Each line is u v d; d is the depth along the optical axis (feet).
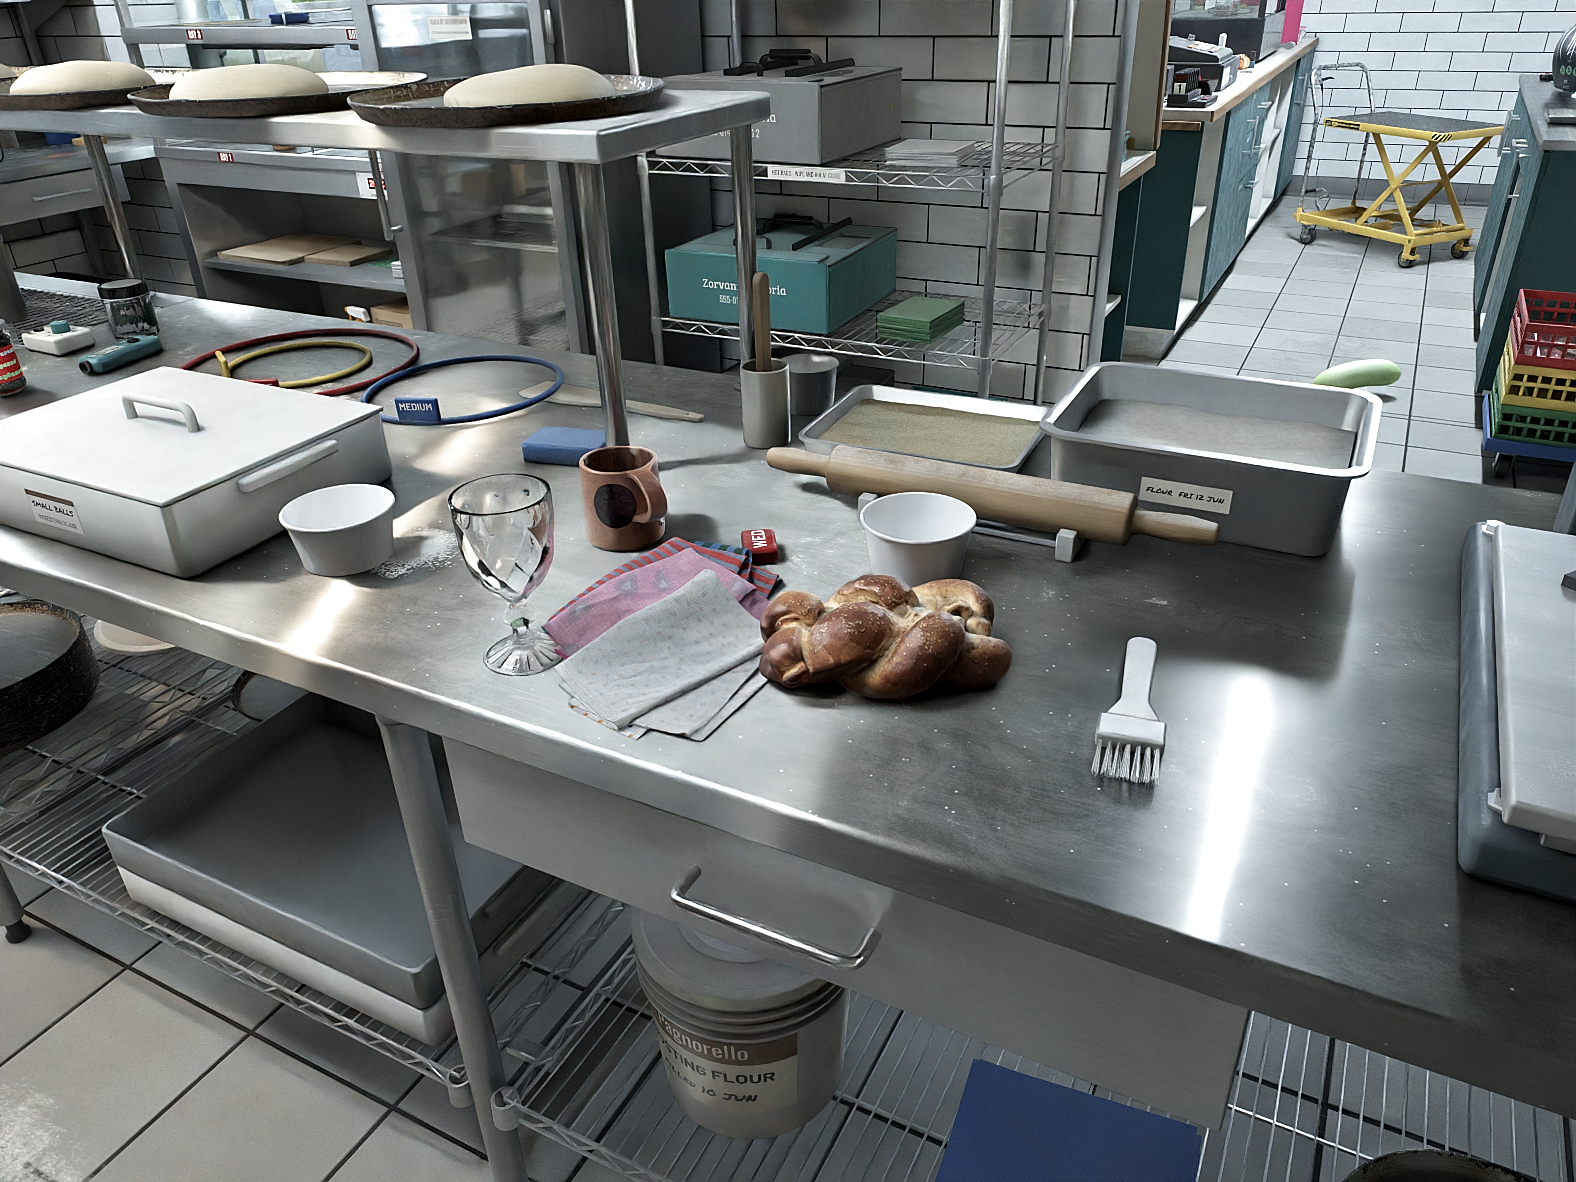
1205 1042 2.489
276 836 5.466
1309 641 3.315
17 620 7.198
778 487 4.386
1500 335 12.070
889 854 2.628
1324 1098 5.320
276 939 4.869
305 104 4.569
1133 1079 2.642
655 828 3.054
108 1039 5.812
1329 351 14.899
